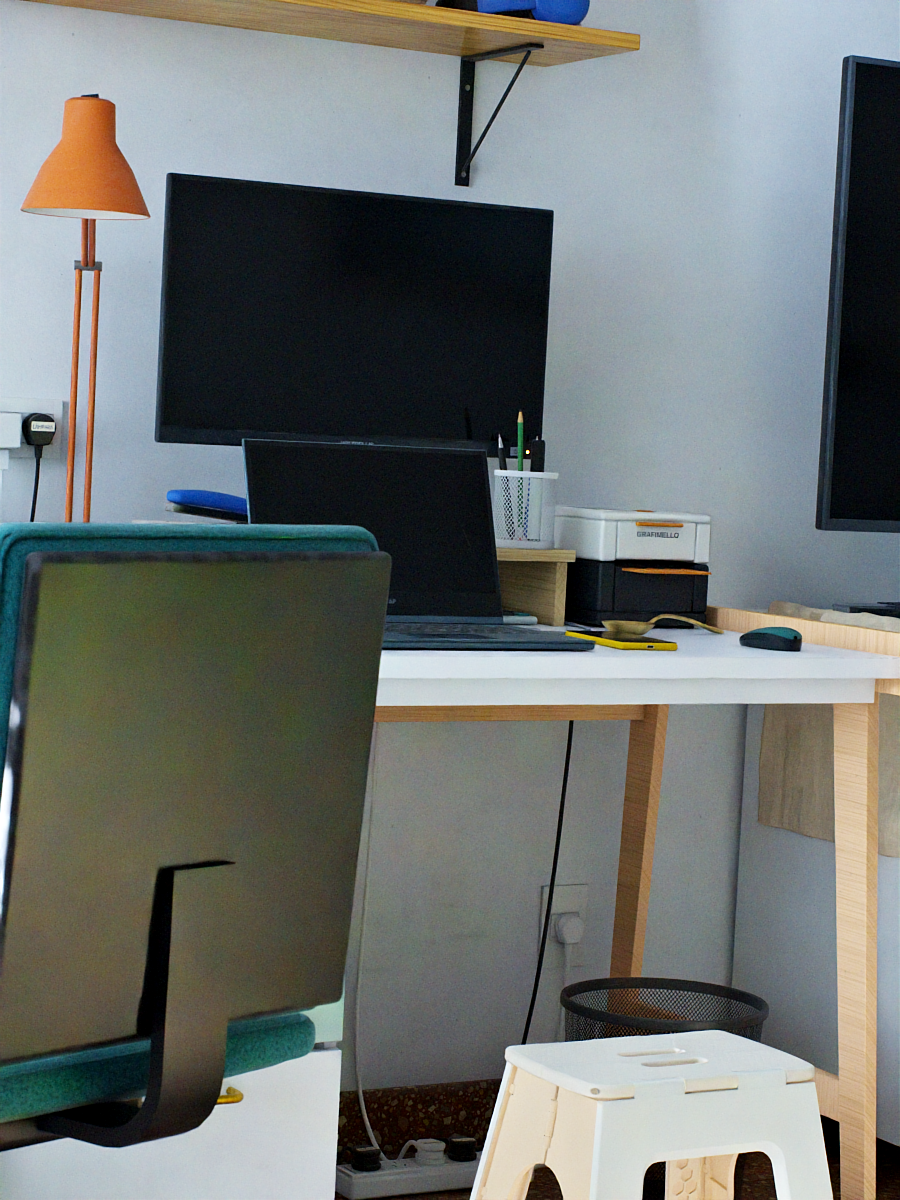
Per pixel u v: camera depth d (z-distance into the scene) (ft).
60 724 6.763
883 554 13.137
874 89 12.066
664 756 12.611
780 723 12.384
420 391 11.221
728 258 12.566
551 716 11.948
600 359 12.273
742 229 12.591
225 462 11.417
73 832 6.856
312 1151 9.613
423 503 10.672
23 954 6.798
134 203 9.688
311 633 7.393
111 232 11.091
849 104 12.003
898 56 12.947
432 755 12.011
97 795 6.897
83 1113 7.451
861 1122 10.760
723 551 12.681
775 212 12.673
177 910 7.117
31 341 10.961
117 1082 7.327
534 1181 11.705
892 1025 11.755
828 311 12.111
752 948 12.676
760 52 12.563
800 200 12.737
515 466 12.101
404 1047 12.059
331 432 11.038
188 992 7.178
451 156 11.823
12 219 10.883
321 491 10.476
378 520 10.561
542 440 11.311
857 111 12.031
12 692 6.688
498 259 11.348
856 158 12.048
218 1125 9.425
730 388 12.628
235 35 11.287
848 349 12.109
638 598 11.445
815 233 12.793
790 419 12.807
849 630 10.874
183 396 10.711
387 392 11.147
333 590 7.431
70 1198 9.177
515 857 12.261
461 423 11.327
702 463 12.585
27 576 6.638
